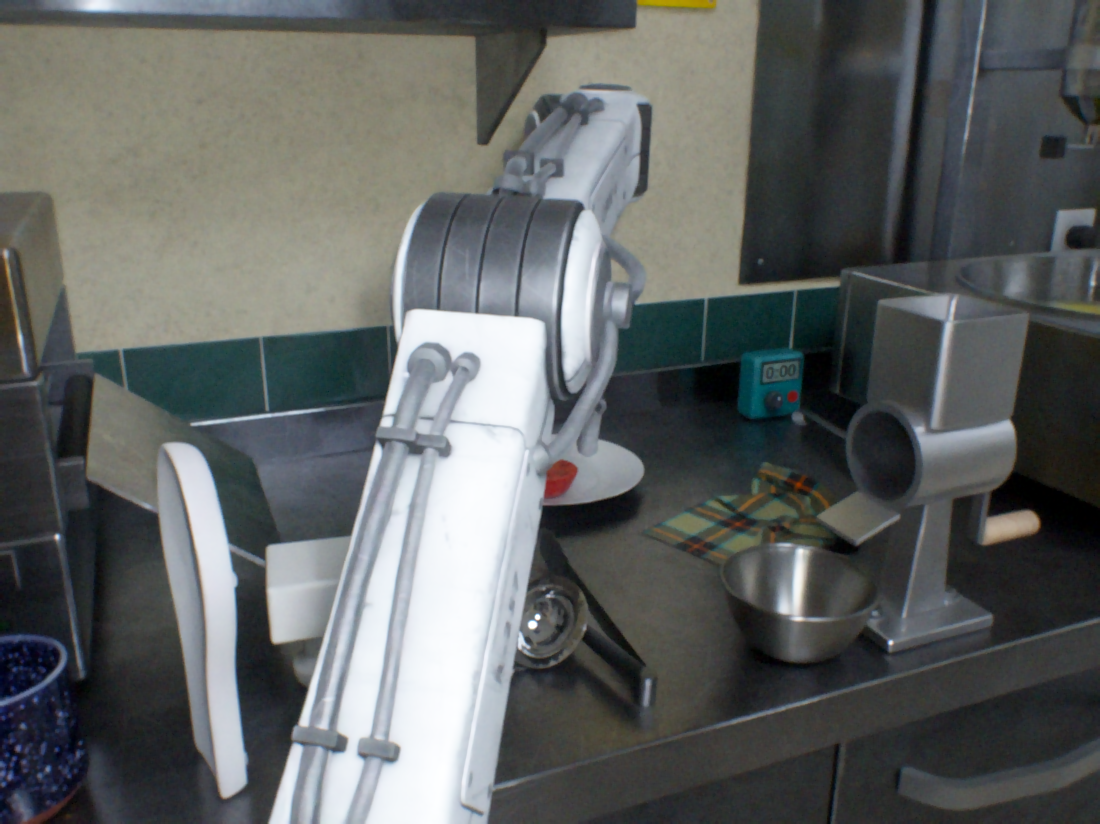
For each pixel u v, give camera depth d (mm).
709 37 1230
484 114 1112
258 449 1141
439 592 259
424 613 257
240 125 1049
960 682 775
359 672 252
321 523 993
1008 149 1464
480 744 257
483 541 264
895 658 765
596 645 743
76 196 1008
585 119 452
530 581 825
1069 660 823
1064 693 869
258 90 1045
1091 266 1330
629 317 325
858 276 1250
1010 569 907
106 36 976
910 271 1259
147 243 1048
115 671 742
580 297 302
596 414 655
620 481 1067
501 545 267
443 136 1137
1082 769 830
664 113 1238
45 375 883
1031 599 855
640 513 1021
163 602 840
